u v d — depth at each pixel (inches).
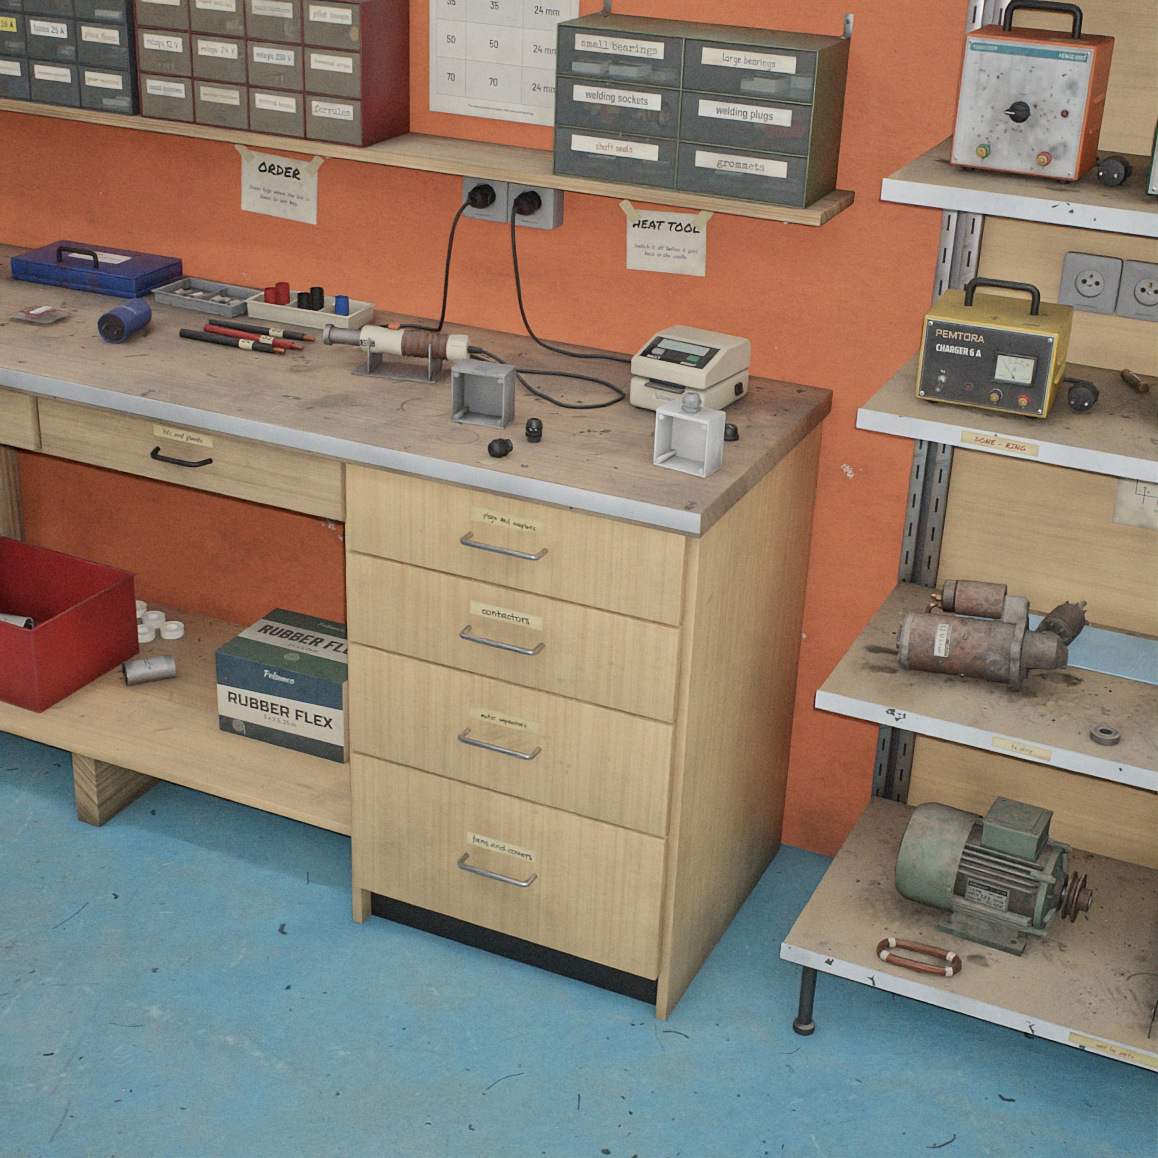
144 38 119.61
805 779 127.10
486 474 100.30
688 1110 104.19
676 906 108.21
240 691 125.37
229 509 140.31
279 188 127.33
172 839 127.51
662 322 118.61
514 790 108.58
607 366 117.26
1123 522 109.08
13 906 119.64
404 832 113.63
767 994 114.14
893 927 109.14
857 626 120.85
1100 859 116.72
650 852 105.96
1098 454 92.55
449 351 112.34
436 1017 110.91
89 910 119.55
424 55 118.73
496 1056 107.84
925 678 103.93
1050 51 89.72
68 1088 103.96
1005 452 94.61
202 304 124.60
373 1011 111.20
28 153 135.68
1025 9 100.56
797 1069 107.77
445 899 114.28
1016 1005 102.76
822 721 124.75
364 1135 101.37
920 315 111.02
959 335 95.82
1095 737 97.76
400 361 116.63
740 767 114.81
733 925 120.68
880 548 118.01
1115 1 98.44
